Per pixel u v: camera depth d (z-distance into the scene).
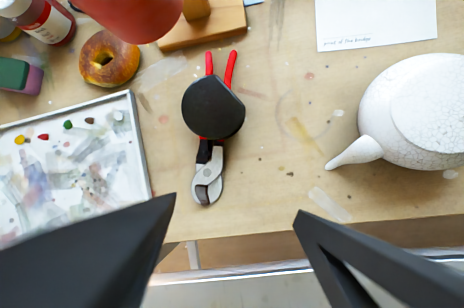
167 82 0.352
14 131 0.382
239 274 0.357
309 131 0.313
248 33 0.337
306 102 0.317
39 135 0.370
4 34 0.386
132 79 0.363
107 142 0.353
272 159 0.319
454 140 0.214
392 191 0.292
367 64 0.307
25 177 0.372
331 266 0.082
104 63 0.373
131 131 0.348
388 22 0.306
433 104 0.218
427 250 0.344
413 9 0.302
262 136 0.323
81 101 0.375
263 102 0.326
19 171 0.375
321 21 0.320
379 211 0.292
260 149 0.322
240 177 0.324
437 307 0.051
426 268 0.059
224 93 0.287
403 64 0.237
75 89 0.378
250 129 0.327
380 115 0.235
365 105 0.249
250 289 0.345
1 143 0.385
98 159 0.354
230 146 0.330
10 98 0.398
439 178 0.285
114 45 0.337
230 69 0.327
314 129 0.312
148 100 0.355
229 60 0.328
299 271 0.336
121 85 0.365
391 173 0.293
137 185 0.340
